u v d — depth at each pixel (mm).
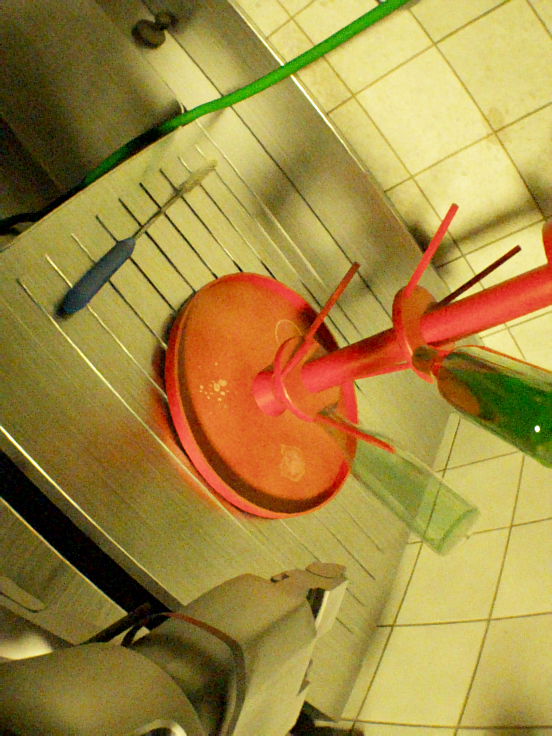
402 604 782
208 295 726
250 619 178
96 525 540
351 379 659
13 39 840
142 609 168
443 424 1043
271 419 736
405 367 714
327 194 921
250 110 880
